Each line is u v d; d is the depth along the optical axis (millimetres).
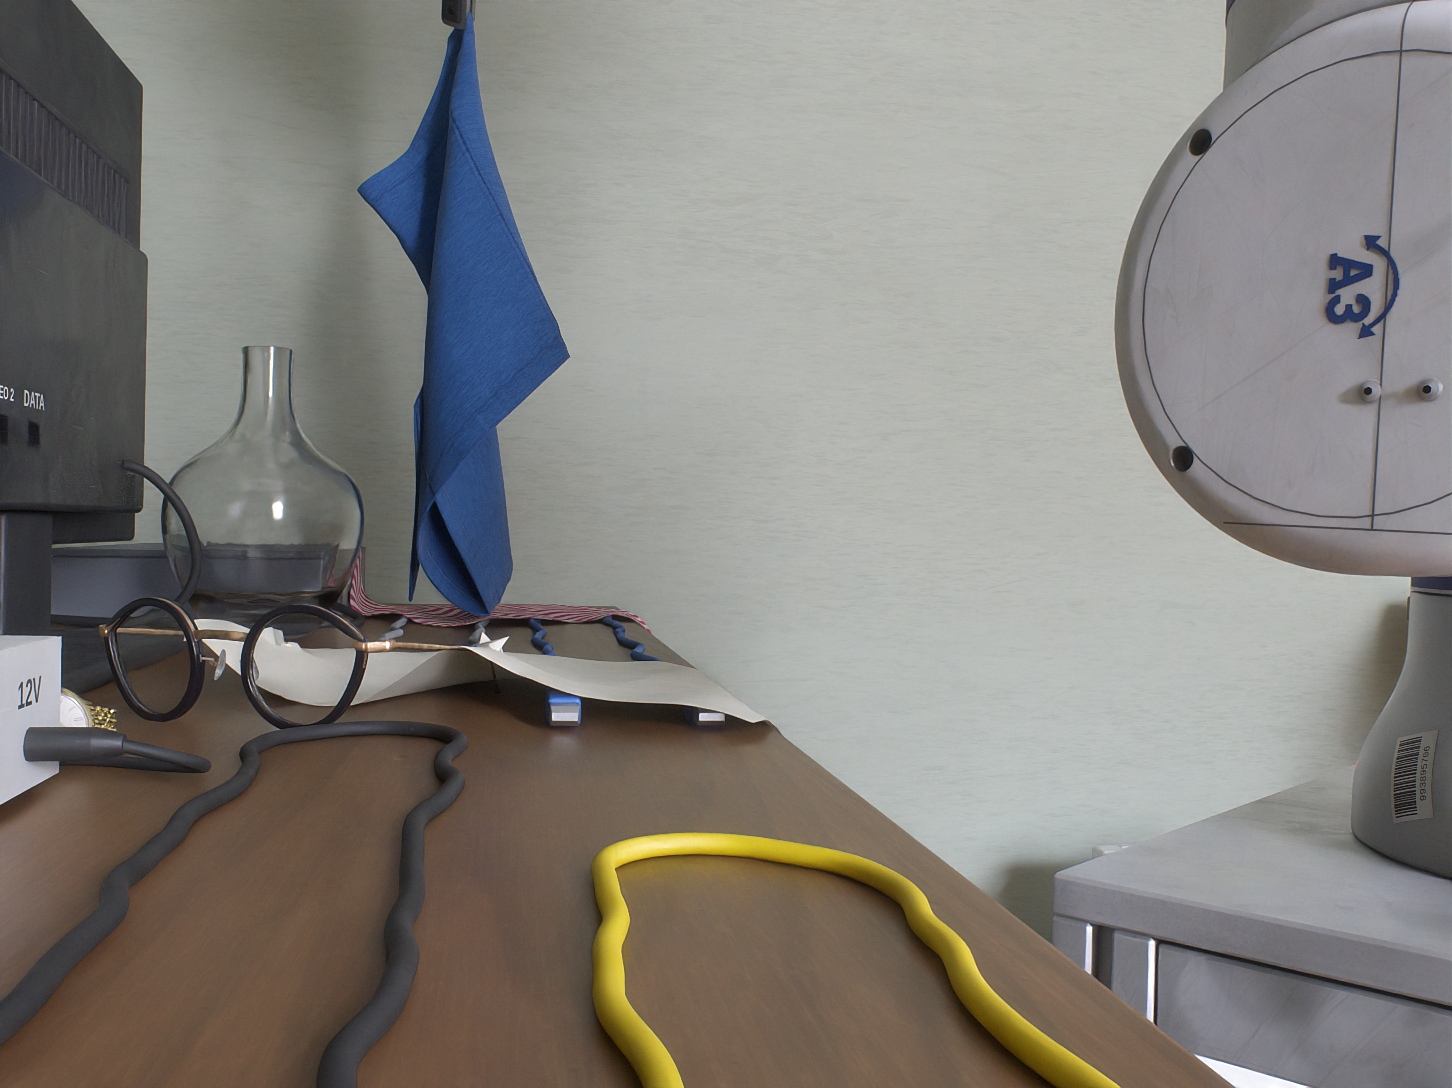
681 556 1485
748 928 281
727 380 1492
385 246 1432
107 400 793
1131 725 1572
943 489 1532
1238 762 1594
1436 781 511
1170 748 1580
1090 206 1557
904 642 1527
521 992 240
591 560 1470
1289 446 377
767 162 1496
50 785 413
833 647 1514
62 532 810
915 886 297
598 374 1469
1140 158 1566
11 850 333
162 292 1396
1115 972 484
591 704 627
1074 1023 231
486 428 989
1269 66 384
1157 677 1576
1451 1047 413
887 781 1525
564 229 1461
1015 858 1551
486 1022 225
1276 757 1601
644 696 581
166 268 1397
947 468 1533
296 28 1415
